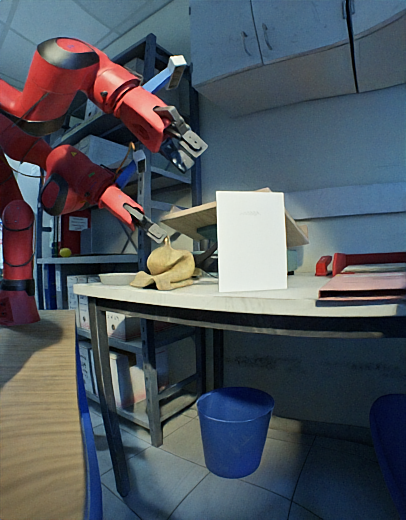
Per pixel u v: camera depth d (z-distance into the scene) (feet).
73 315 3.055
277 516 1.938
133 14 5.177
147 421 3.279
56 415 0.884
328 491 2.133
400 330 0.993
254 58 2.604
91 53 1.165
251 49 2.619
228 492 2.235
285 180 3.547
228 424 2.411
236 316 1.504
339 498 2.063
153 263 2.180
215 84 3.065
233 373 3.938
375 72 2.396
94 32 5.622
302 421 3.216
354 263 2.874
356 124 2.925
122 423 3.764
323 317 1.229
